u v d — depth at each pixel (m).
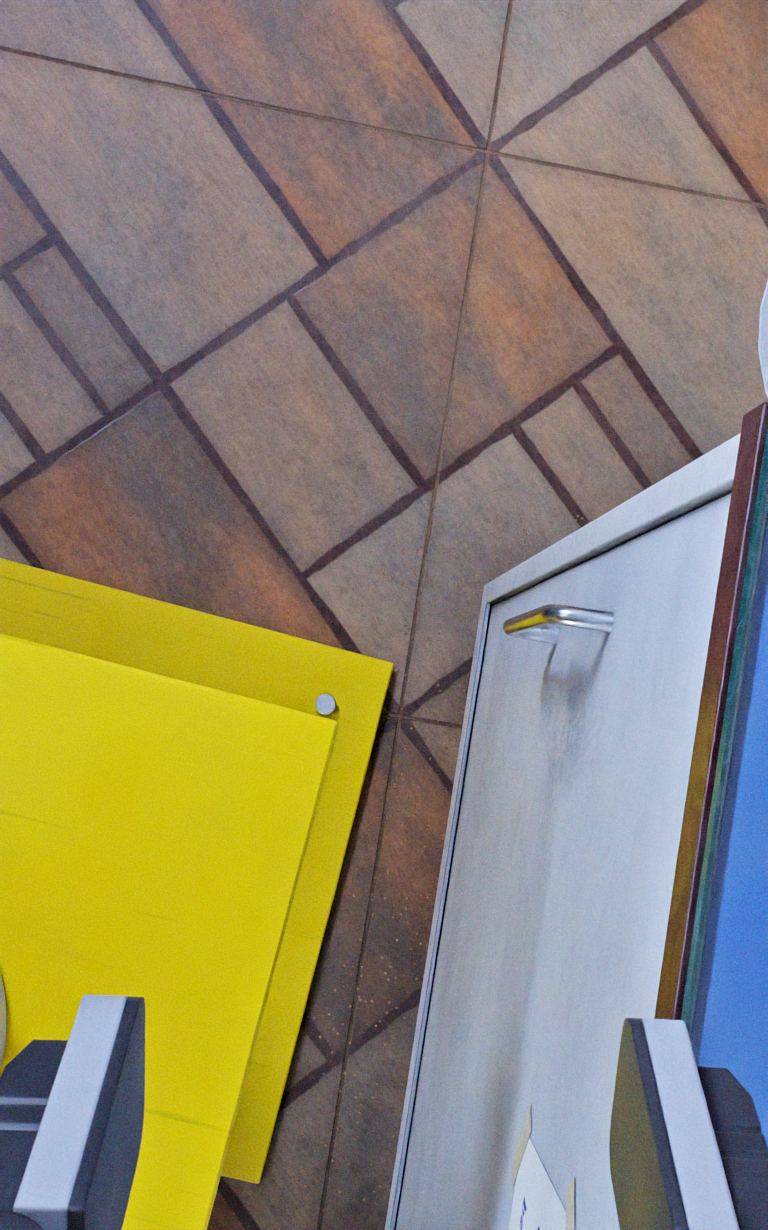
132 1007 0.188
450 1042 1.153
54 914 0.677
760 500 0.549
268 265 1.451
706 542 0.639
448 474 1.464
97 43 1.439
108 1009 0.187
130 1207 0.678
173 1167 0.680
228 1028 0.684
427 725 1.456
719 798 0.544
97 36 1.439
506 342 1.473
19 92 1.431
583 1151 0.686
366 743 1.437
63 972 0.677
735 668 0.546
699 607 0.633
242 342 1.446
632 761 0.708
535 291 1.477
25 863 0.677
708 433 1.492
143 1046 0.195
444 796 1.456
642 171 1.491
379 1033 1.443
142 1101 0.197
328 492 1.451
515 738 1.071
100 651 1.413
